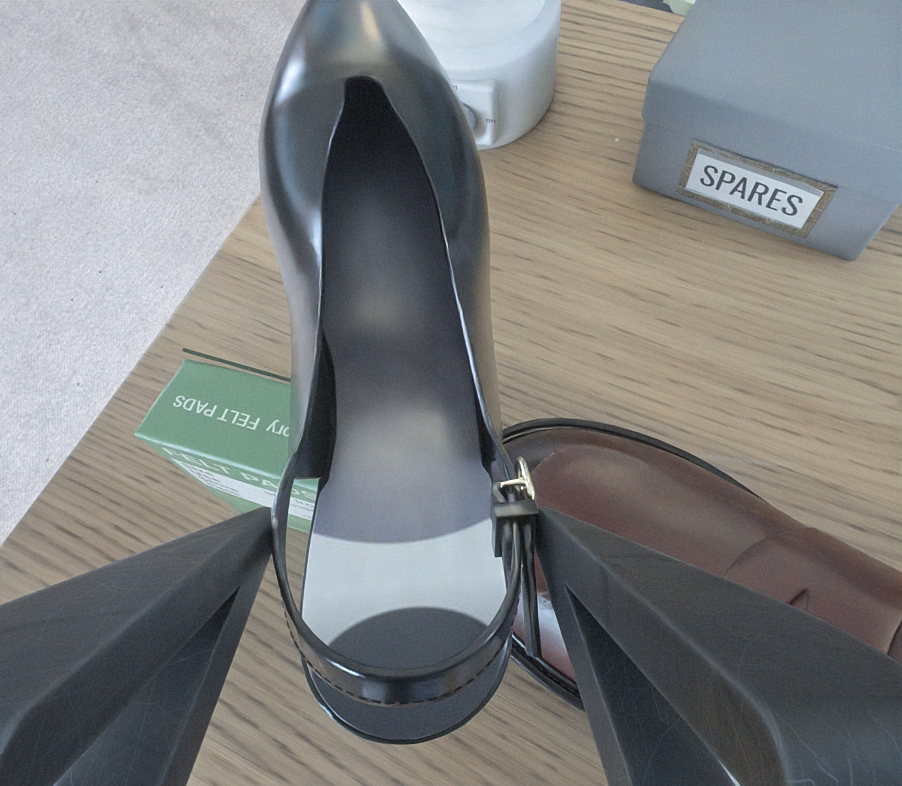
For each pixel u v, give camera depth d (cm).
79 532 32.8
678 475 26.9
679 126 33.5
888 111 30.5
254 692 29.4
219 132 143.4
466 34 33.9
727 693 7.5
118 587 9.6
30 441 118.3
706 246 36.6
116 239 134.2
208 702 11.4
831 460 31.6
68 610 8.9
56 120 147.4
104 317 127.3
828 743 6.8
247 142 141.9
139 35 155.9
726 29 33.1
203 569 10.6
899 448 31.6
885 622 21.0
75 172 141.5
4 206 139.1
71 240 134.8
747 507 25.9
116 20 158.2
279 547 13.6
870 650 8.2
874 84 31.1
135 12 158.9
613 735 10.7
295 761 28.3
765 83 31.5
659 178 37.2
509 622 12.8
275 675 29.6
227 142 142.2
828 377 33.2
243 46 152.7
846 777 6.7
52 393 121.7
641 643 9.6
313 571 17.7
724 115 31.8
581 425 30.9
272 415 23.6
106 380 122.0
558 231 37.6
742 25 33.1
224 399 24.0
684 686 8.5
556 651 26.3
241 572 12.4
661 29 42.9
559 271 36.6
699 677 8.1
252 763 28.4
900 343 33.6
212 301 37.4
